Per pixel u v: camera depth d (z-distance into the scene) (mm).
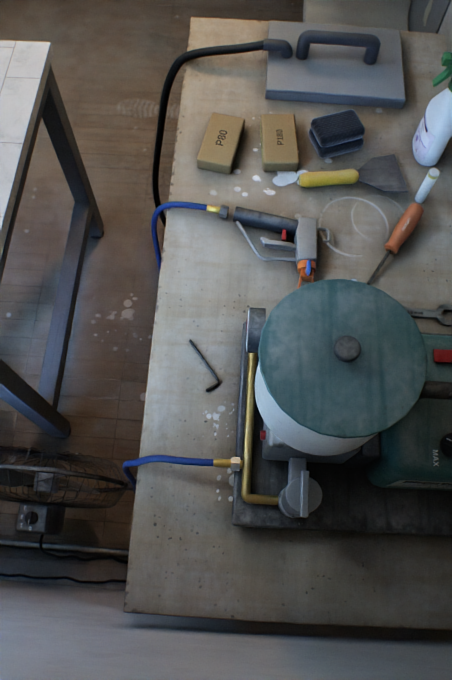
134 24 2328
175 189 1107
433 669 634
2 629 724
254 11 2363
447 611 857
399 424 757
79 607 1060
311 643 797
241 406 930
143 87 2209
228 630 888
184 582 867
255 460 901
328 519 871
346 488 888
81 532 1645
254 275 1046
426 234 1082
